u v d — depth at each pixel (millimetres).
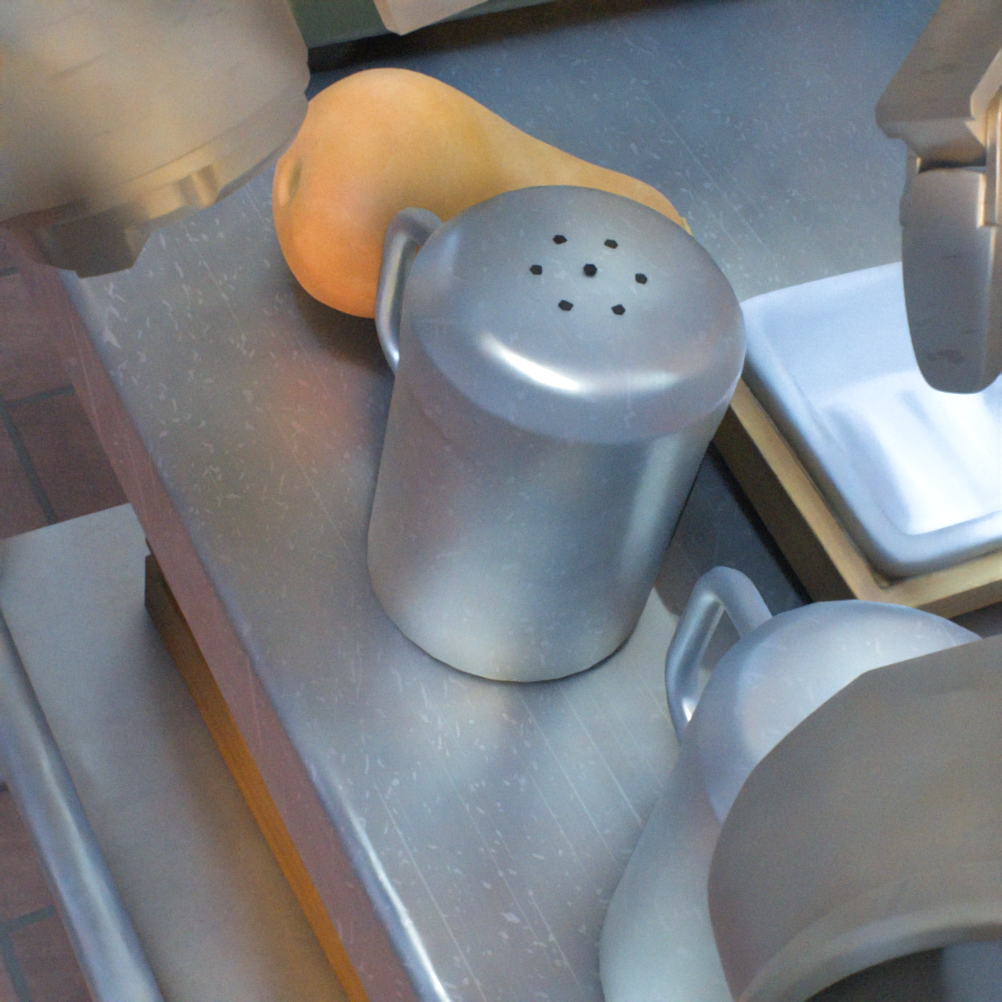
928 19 641
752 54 613
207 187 310
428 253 390
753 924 170
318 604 449
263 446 476
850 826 170
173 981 1057
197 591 466
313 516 465
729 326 387
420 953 397
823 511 445
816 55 618
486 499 392
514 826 420
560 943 404
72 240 311
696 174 570
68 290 504
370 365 500
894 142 596
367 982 426
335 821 416
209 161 304
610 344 373
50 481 1571
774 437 457
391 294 462
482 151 471
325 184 463
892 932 131
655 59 603
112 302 499
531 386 368
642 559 418
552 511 389
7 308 1685
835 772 186
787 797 188
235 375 490
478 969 397
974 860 154
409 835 414
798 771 194
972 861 154
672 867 346
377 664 441
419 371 383
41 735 433
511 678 440
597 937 406
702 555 477
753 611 378
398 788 421
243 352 495
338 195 461
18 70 288
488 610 420
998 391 497
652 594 467
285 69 312
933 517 466
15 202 299
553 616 420
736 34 618
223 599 449
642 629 460
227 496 464
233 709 467
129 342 491
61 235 311
